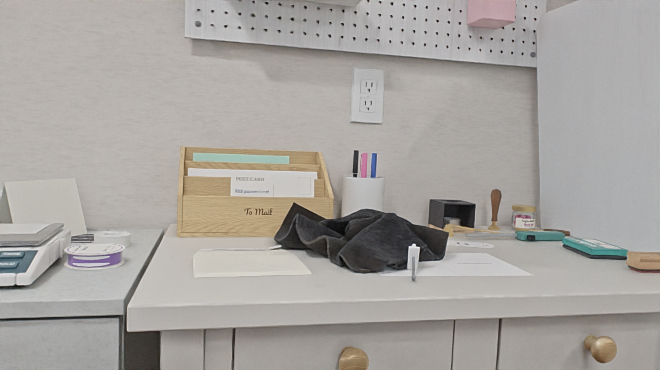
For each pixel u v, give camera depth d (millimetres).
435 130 1114
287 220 898
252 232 889
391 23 1048
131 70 968
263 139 1034
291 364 579
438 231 779
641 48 844
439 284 632
